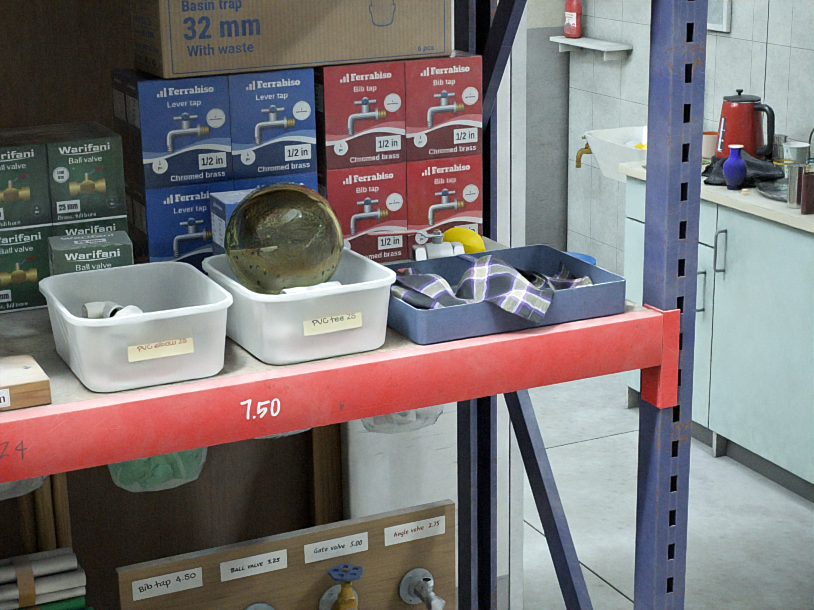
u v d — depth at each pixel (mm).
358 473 2728
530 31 6119
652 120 1923
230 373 1754
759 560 4038
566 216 6415
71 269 1896
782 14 4970
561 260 2095
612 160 5341
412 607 2528
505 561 2918
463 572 2629
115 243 1906
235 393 1721
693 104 1896
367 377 1789
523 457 2398
